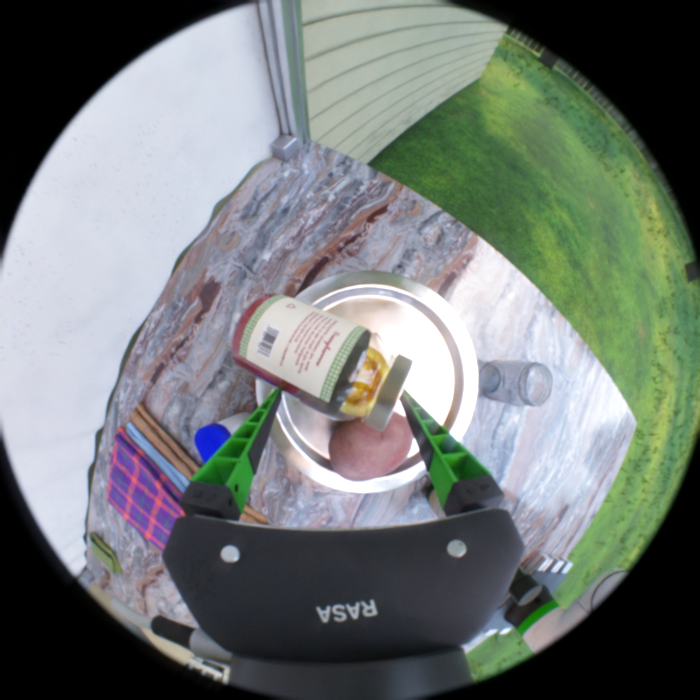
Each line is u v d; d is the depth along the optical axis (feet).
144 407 1.143
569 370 1.346
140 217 0.792
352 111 2.244
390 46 1.487
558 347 1.346
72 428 0.823
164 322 1.192
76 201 0.437
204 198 1.120
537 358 1.327
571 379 1.345
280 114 1.015
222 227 1.241
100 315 0.834
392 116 3.097
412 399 0.522
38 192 0.256
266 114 0.966
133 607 0.963
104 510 1.062
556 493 1.300
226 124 0.843
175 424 1.168
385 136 3.534
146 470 1.003
